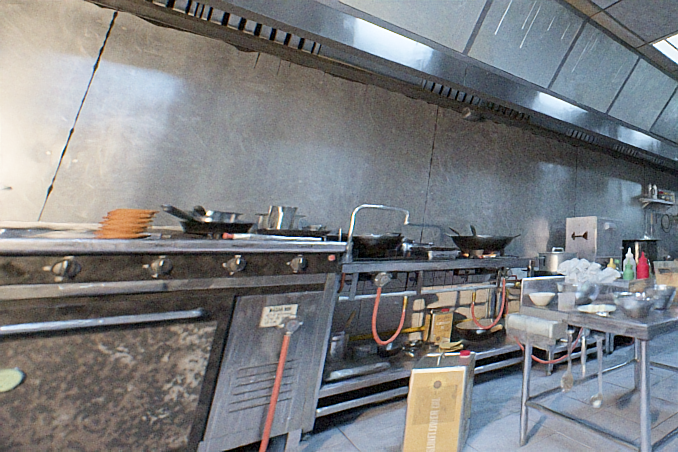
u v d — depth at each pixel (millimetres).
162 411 1195
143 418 1165
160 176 1829
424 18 2221
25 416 1018
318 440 1670
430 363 1669
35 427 1026
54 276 1100
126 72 1794
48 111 1615
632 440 1692
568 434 1742
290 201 2194
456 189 2997
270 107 2186
